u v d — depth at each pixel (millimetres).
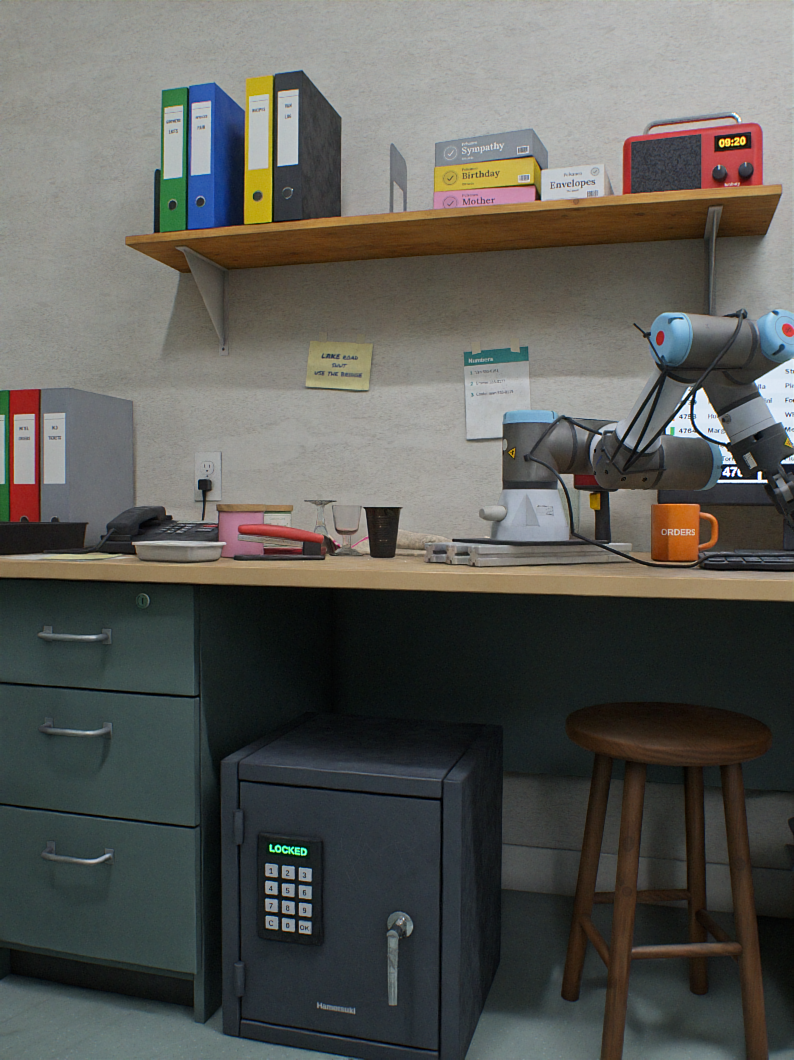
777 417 1637
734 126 1695
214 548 1454
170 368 2189
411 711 1974
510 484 1467
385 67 2030
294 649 1803
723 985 1577
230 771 1403
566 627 1882
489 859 1532
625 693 1854
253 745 1494
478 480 1999
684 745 1277
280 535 1506
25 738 1501
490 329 1983
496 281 1977
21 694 1500
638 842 1327
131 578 1394
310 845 1361
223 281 2137
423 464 2030
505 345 1975
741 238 1842
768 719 1782
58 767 1485
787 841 1847
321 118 1919
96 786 1467
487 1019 1473
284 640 1754
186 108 1887
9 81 2293
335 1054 1373
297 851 1366
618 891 1325
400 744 1509
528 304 1960
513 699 1915
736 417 1196
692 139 1717
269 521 1900
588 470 1497
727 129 1698
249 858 1400
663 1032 1432
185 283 2173
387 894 1343
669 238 1864
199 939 1437
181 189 1894
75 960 1558
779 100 1814
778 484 1163
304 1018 1383
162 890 1440
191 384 2176
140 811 1447
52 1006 1492
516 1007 1510
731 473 1664
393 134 2029
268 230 1846
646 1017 1477
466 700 1941
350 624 2006
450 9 1987
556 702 1891
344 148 2060
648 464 1243
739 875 1335
